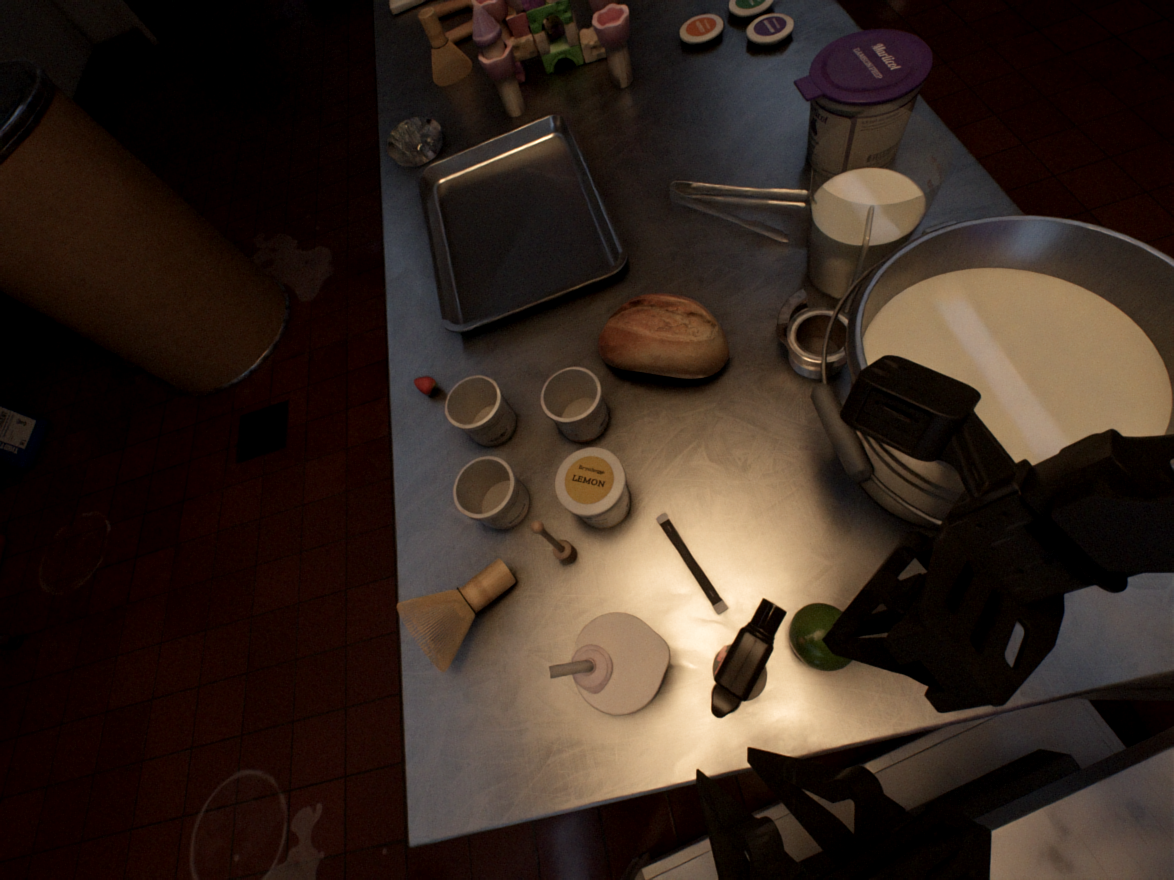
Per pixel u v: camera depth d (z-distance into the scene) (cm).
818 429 56.6
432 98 100.7
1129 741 104.4
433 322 76.1
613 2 85.2
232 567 170.0
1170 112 161.3
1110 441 21.0
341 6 323.9
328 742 139.8
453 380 70.8
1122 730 105.3
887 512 51.6
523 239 78.8
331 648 150.7
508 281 75.9
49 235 144.8
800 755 45.1
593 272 73.0
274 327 207.4
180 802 142.1
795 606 50.0
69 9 340.1
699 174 76.4
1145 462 21.3
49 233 144.6
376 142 253.0
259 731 145.3
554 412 61.8
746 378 61.1
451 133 94.5
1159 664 42.2
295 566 164.8
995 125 174.2
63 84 325.7
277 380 200.9
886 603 26.7
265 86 302.9
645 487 58.3
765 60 83.5
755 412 59.1
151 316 172.5
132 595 174.4
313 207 242.6
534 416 65.5
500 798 48.9
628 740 48.5
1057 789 53.6
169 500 188.0
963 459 24.0
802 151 73.7
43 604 181.3
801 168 72.4
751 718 47.0
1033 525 23.3
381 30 116.8
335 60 296.8
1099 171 158.4
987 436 24.1
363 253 220.7
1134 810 49.7
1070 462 21.9
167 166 289.9
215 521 179.4
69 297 158.1
